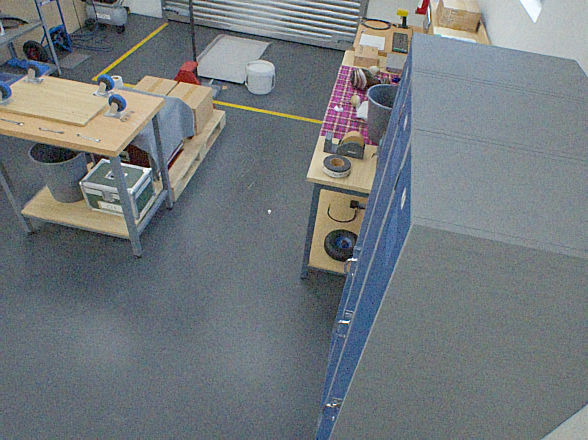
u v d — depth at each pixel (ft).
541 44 5.197
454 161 2.691
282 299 8.912
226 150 12.564
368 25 13.034
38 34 15.629
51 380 7.223
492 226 2.272
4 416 6.743
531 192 2.533
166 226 10.089
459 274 2.411
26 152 11.551
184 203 10.728
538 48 5.263
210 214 10.537
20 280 8.595
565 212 2.426
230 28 18.918
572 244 2.233
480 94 3.444
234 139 13.023
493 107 3.298
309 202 11.248
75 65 15.378
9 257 8.977
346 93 9.740
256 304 8.756
